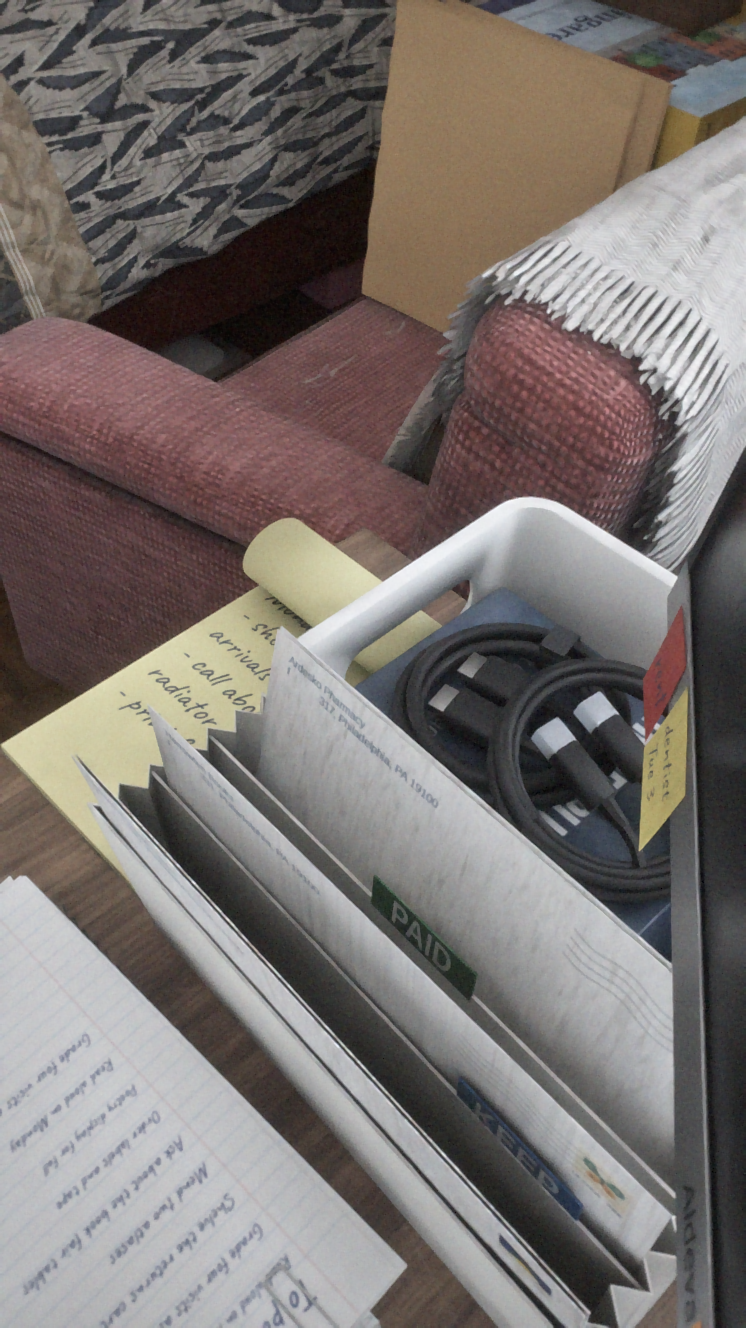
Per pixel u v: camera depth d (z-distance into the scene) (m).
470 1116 0.365
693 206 0.794
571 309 0.726
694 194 0.808
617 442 0.723
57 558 1.251
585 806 0.444
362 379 1.458
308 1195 0.405
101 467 1.076
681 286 0.742
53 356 1.122
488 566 0.553
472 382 0.769
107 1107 0.426
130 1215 0.402
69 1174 0.411
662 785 0.353
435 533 0.884
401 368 1.476
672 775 0.346
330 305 2.247
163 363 1.118
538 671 0.514
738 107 1.253
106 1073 0.434
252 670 0.618
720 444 0.783
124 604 1.233
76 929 0.473
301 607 0.615
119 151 1.510
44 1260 0.394
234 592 1.103
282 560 0.623
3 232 1.447
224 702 0.603
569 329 0.717
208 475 1.017
